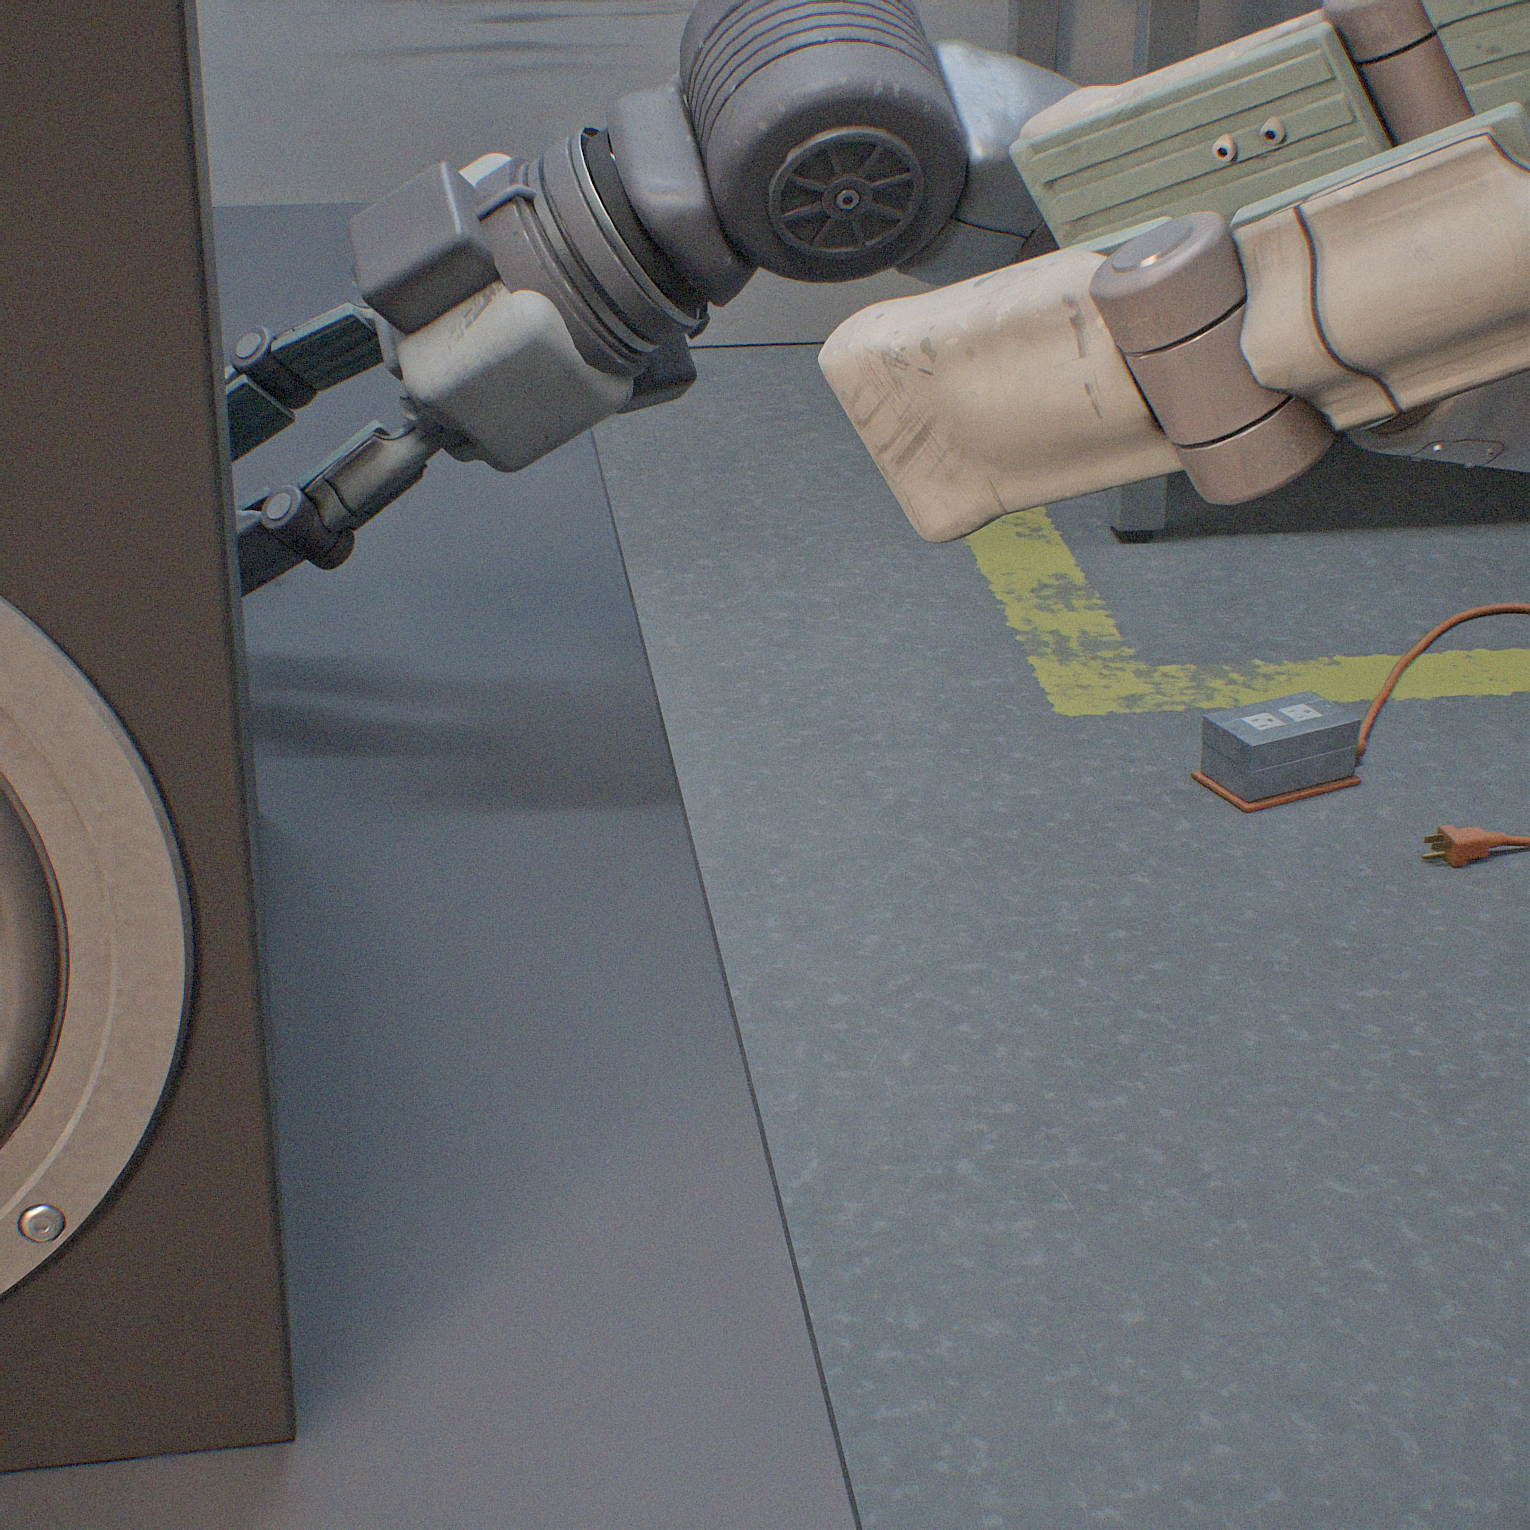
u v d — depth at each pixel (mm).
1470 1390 1814
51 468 481
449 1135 670
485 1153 663
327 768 841
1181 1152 2051
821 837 2479
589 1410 581
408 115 3508
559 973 736
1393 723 2689
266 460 1071
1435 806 2537
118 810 505
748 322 3671
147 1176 540
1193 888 2401
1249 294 287
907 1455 1756
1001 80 824
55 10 450
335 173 3527
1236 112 339
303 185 3528
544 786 831
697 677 2774
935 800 2543
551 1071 695
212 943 522
